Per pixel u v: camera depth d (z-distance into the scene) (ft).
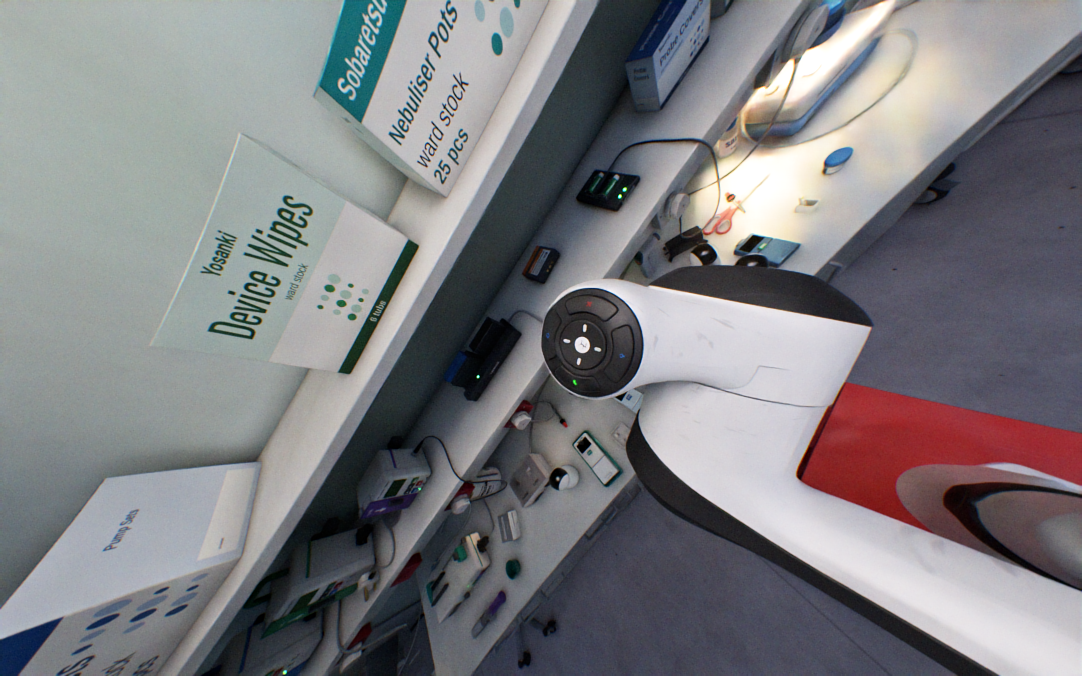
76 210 1.170
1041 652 0.351
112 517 1.453
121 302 1.331
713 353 0.445
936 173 3.024
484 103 1.068
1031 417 3.203
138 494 1.545
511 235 2.285
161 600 1.423
